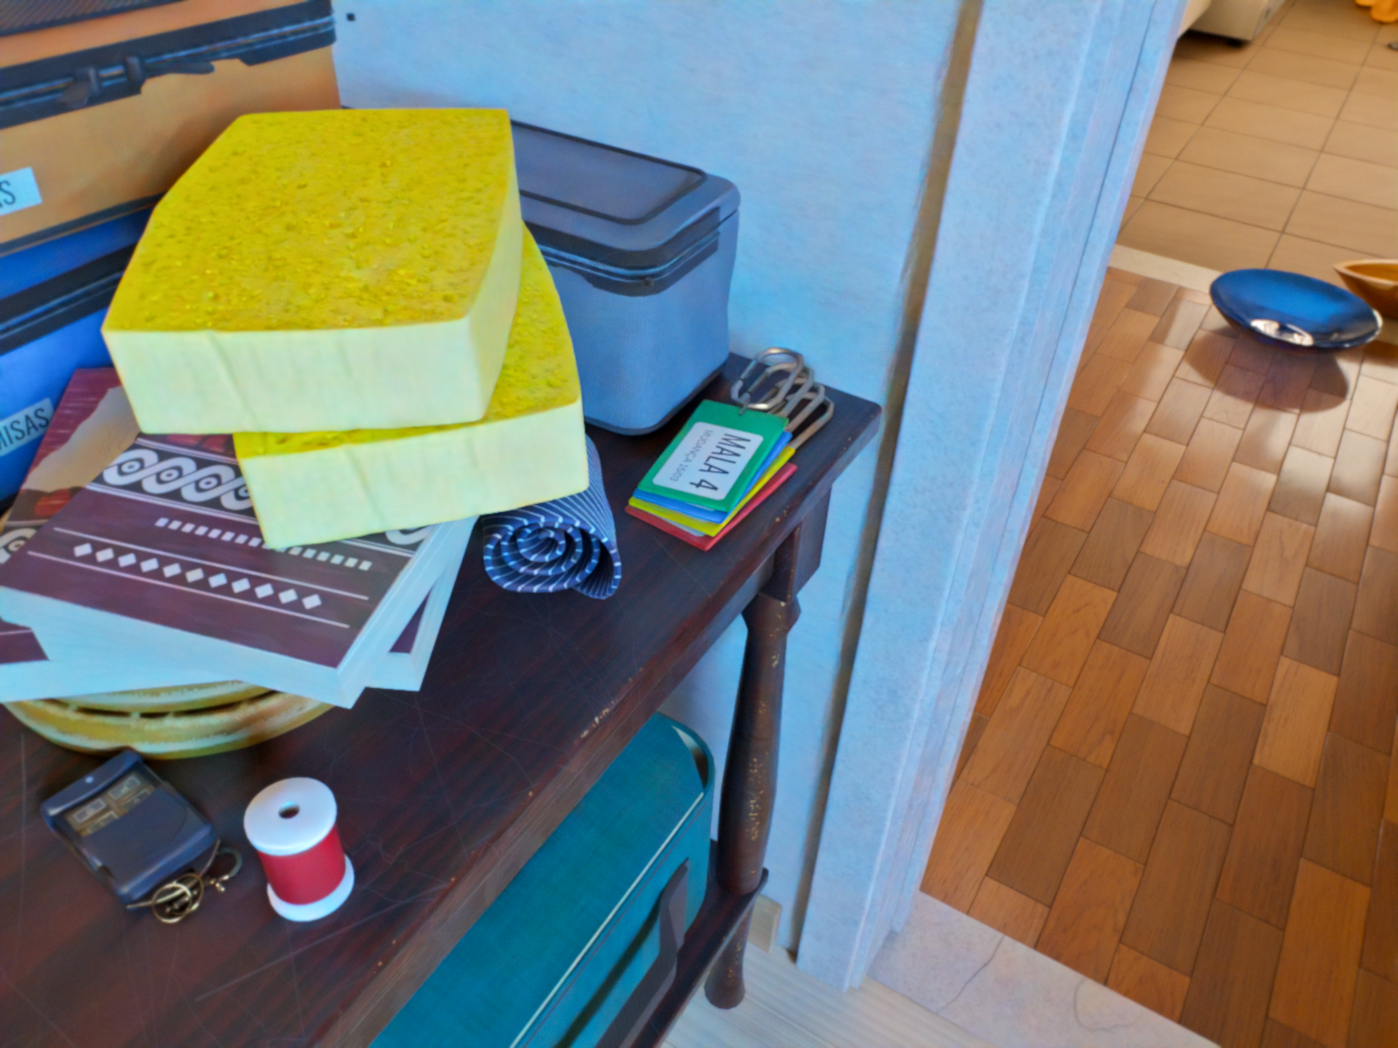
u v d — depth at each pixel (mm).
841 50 587
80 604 356
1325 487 1738
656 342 572
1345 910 1159
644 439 608
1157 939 1123
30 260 520
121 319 344
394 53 749
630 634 493
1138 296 2210
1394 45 3680
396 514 379
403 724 448
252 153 436
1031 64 529
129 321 342
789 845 1000
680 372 604
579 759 451
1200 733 1337
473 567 522
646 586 517
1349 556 1609
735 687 920
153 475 406
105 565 370
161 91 532
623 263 536
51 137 501
